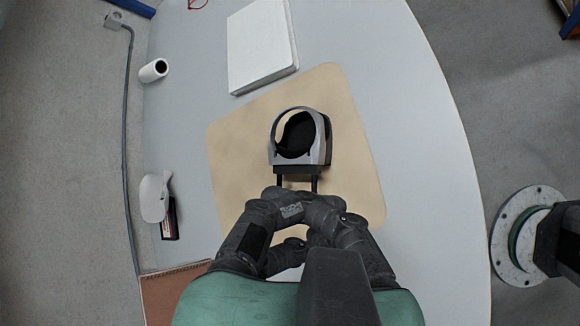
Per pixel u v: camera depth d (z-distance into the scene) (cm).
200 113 56.8
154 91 71.2
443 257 28.8
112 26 66.1
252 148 47.2
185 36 65.4
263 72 44.4
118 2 67.9
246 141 48.1
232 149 49.9
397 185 33.5
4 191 31.2
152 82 72.9
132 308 52.7
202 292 6.6
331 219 13.4
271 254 14.9
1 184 30.7
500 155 86.2
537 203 70.6
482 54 91.2
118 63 69.4
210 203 52.5
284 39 42.7
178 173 59.6
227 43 50.7
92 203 53.5
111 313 46.7
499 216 80.8
